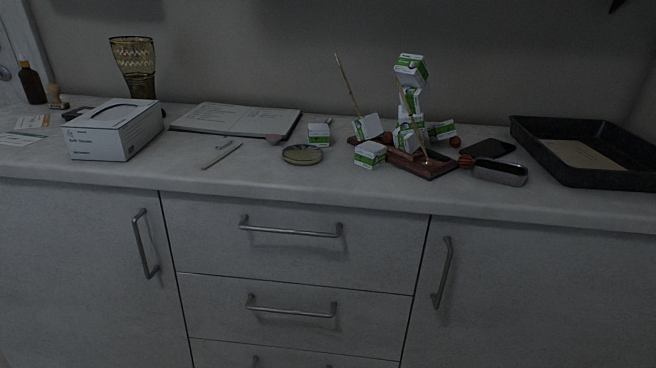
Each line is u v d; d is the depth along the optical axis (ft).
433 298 2.669
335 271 2.695
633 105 3.352
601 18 3.066
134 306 3.093
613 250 2.371
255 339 3.146
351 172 2.538
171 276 2.885
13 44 3.620
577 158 2.854
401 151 2.652
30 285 3.085
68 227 2.743
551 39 3.170
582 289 2.542
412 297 2.741
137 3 3.366
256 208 2.496
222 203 2.504
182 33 3.449
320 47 3.381
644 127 3.206
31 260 2.944
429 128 3.026
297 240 2.593
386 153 2.713
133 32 3.492
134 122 2.609
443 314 2.788
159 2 3.342
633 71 3.231
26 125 3.018
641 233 2.241
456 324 2.824
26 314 3.268
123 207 2.605
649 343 2.708
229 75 3.591
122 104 2.885
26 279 3.054
